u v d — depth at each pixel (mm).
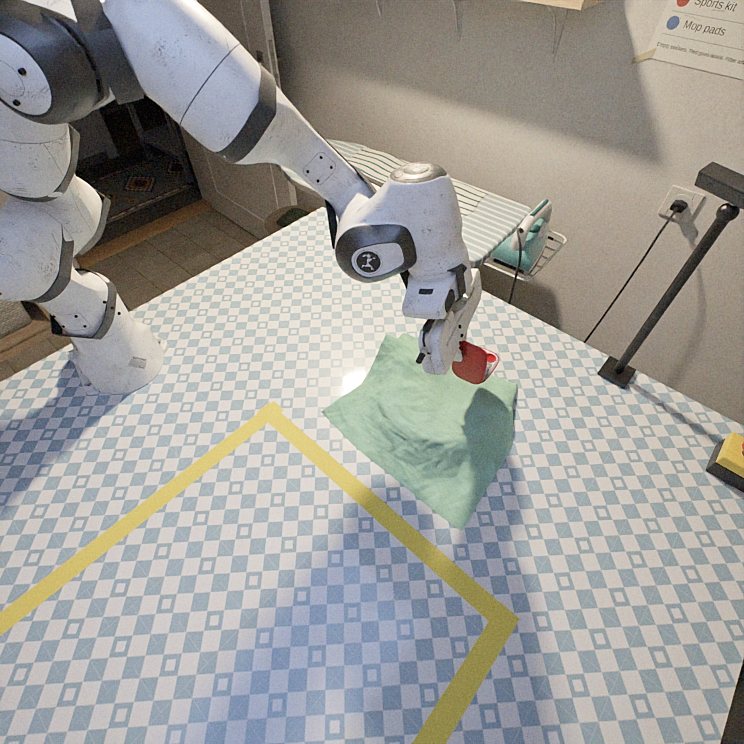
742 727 790
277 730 546
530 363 942
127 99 453
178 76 427
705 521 719
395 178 529
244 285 1111
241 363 940
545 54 1250
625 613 631
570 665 591
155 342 924
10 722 550
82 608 634
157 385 901
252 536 701
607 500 742
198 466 781
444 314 580
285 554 684
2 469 777
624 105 1193
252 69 455
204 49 424
